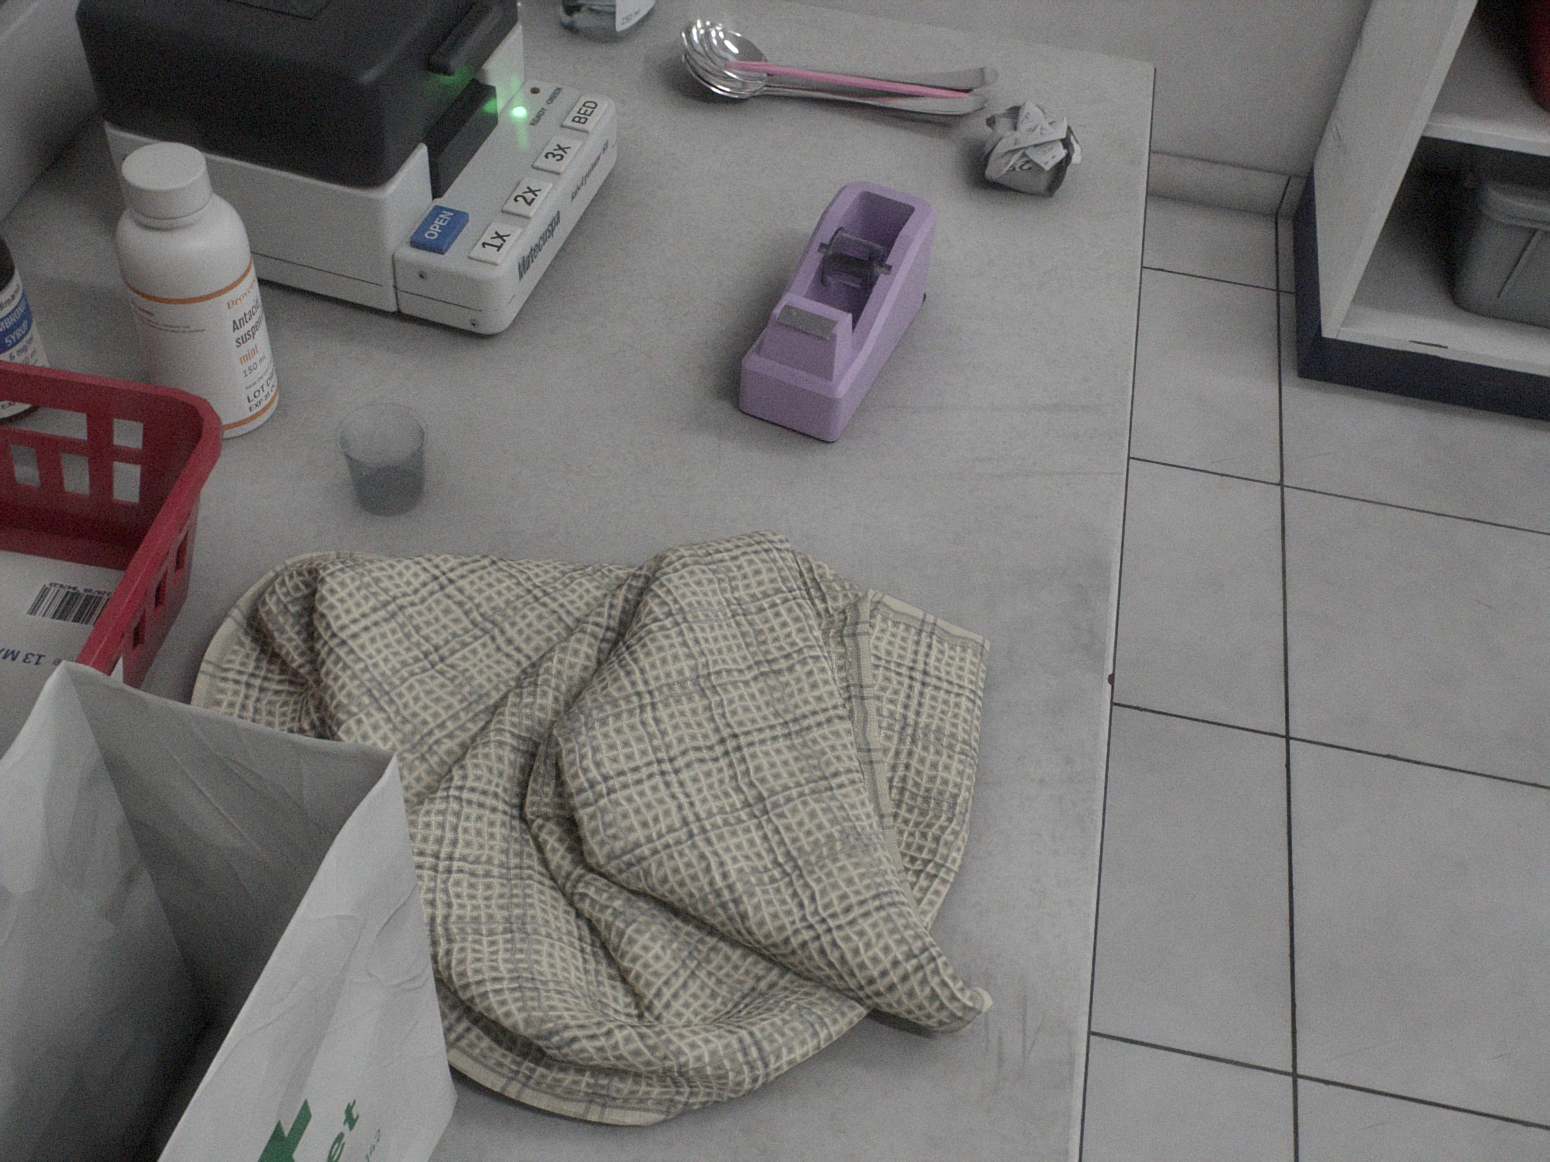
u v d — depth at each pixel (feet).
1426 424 7.239
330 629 2.114
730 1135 1.843
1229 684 6.180
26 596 2.252
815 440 2.594
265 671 2.184
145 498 2.283
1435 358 7.174
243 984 1.756
